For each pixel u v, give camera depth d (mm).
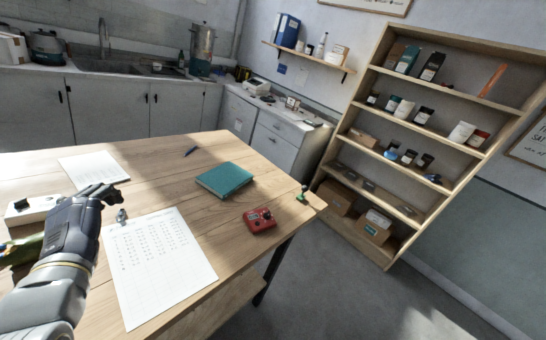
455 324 1697
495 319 1758
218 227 716
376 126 2064
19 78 1413
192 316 1020
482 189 1660
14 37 1365
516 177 1529
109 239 580
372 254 2014
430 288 1937
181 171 911
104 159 831
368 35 1978
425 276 2045
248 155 1190
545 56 1144
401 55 1747
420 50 1736
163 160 942
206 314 1043
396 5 1789
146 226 644
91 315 439
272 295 1496
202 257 609
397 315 1627
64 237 271
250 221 742
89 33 1921
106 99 1812
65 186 687
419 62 1754
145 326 448
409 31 1556
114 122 1947
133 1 2059
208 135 1262
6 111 1450
